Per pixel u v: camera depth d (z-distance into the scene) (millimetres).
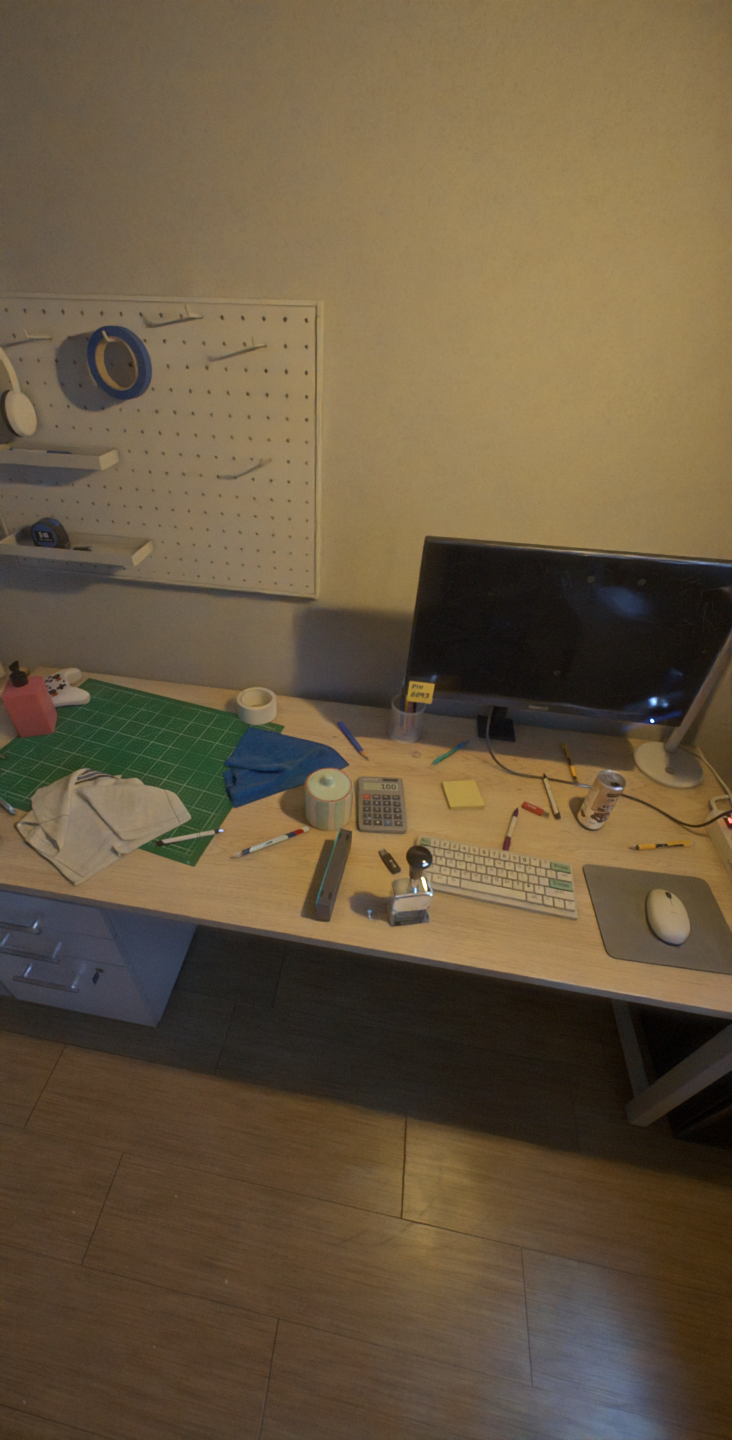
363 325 915
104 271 930
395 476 1060
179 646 1426
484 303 869
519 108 731
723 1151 1265
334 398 992
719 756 1350
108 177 850
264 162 809
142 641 1437
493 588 917
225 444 1053
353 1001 1515
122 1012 1389
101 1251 1113
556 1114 1315
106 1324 1035
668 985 849
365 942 895
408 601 1227
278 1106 1317
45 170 858
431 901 901
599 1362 1010
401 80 734
